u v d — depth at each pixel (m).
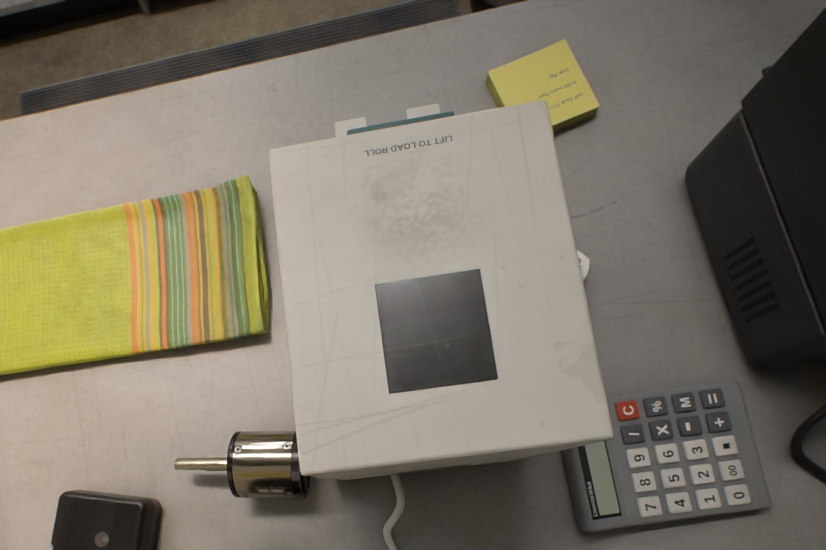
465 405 0.238
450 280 0.247
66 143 0.458
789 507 0.348
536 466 0.371
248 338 0.411
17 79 1.409
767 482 0.352
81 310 0.417
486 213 0.251
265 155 0.433
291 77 0.442
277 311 0.411
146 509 0.372
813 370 0.360
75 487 0.409
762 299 0.332
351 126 0.354
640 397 0.355
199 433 0.404
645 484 0.344
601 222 0.392
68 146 0.457
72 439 0.415
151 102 0.454
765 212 0.316
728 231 0.349
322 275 0.256
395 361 0.244
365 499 0.381
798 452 0.344
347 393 0.245
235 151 0.437
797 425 0.355
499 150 0.255
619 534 0.358
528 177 0.251
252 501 0.391
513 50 0.422
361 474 0.302
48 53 1.410
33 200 0.453
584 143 0.403
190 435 0.404
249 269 0.392
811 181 0.282
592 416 0.231
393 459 0.238
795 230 0.298
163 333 0.404
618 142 0.400
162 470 0.403
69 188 0.450
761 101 0.303
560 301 0.240
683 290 0.378
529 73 0.406
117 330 0.409
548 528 0.364
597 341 0.379
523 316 0.241
